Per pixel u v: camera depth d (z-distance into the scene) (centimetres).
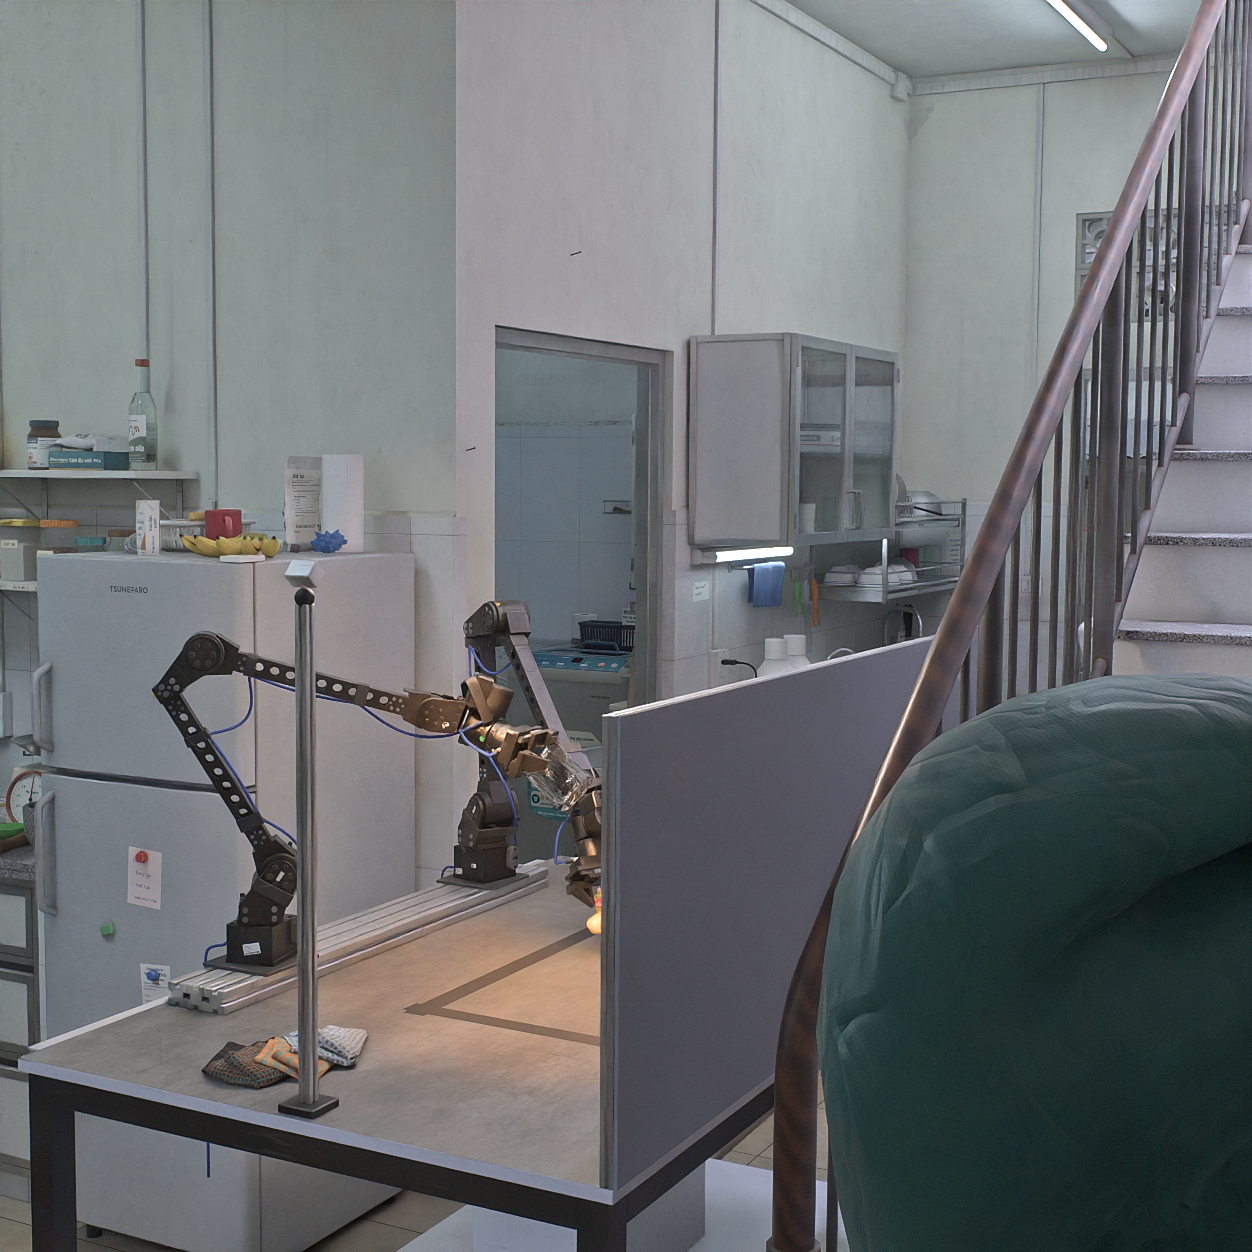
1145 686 34.7
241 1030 275.3
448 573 412.8
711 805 233.6
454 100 404.3
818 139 602.4
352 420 424.0
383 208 415.5
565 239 452.8
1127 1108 28.1
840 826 277.0
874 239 655.5
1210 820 30.4
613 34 470.3
